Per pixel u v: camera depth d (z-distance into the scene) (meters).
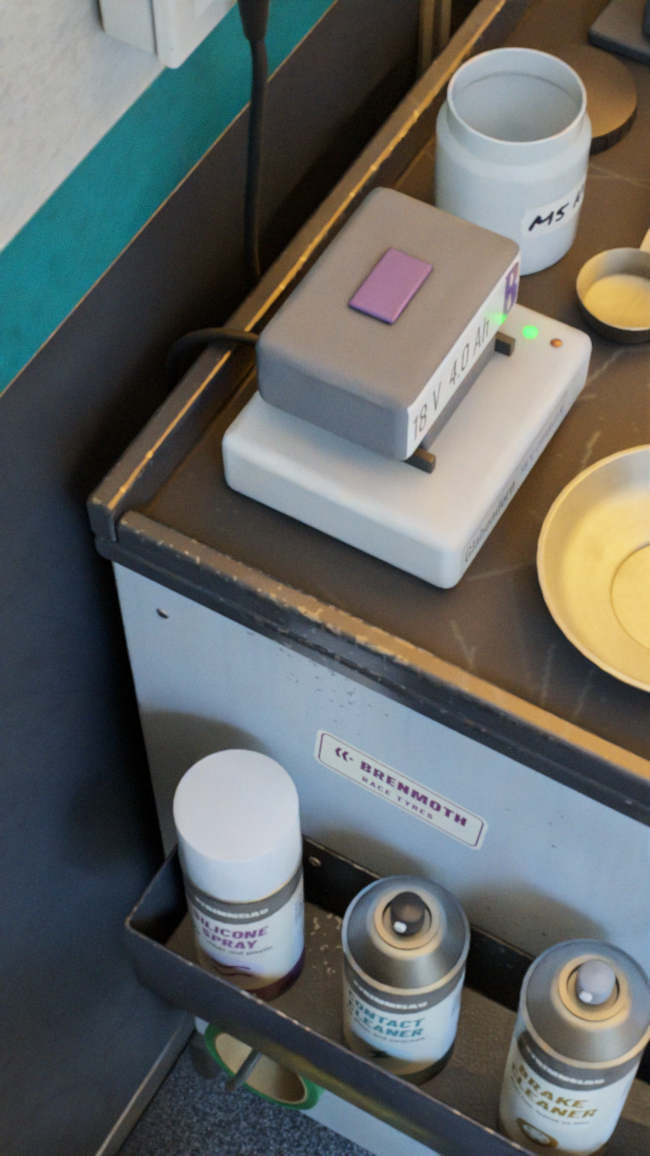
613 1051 0.930
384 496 0.901
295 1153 1.696
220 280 1.086
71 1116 1.531
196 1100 1.722
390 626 0.915
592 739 0.861
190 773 1.003
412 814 1.014
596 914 0.990
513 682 0.898
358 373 0.862
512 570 0.932
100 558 1.103
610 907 0.975
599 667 0.866
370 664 0.898
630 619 0.913
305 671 0.953
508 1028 1.132
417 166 1.080
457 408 0.929
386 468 0.910
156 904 1.116
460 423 0.924
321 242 1.017
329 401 0.876
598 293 1.024
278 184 1.101
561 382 0.941
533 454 0.941
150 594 0.979
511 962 1.087
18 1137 1.432
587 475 0.924
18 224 0.860
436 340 0.872
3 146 0.821
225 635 0.970
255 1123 1.711
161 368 1.066
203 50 0.947
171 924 1.162
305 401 0.886
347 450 0.916
